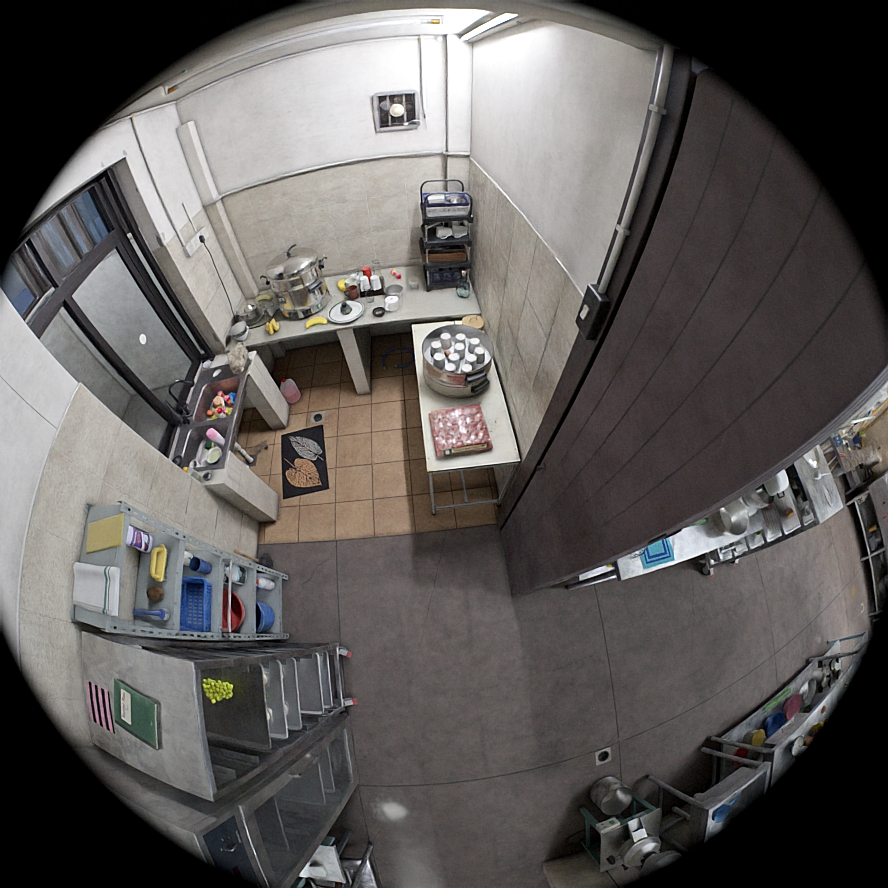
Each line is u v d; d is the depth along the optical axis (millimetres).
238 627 1525
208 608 1266
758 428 330
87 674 522
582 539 980
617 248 561
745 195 231
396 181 1917
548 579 1326
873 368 127
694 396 461
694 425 471
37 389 575
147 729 479
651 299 523
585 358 841
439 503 2417
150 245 1297
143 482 1180
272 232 2087
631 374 645
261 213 1917
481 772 1494
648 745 1457
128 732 462
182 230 1469
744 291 304
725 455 402
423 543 2276
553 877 823
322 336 3174
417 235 2354
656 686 1680
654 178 391
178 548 1098
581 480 965
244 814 459
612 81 372
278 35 454
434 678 1832
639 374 615
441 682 1818
